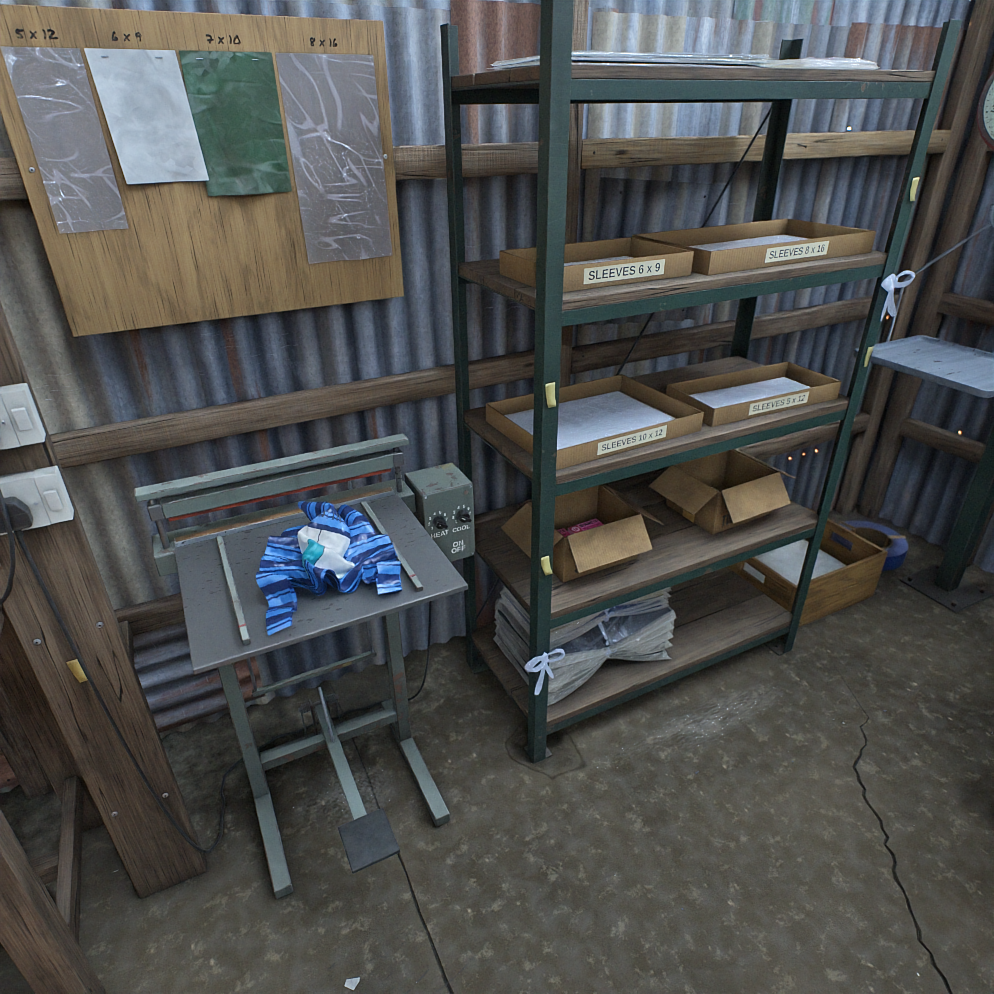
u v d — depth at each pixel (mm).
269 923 1523
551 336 1299
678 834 1699
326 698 1887
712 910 1536
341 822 1739
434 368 1830
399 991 1401
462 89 1380
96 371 1496
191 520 1743
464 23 1515
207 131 1331
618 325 2079
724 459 2141
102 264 1351
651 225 1951
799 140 2009
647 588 1782
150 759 1415
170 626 1818
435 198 1667
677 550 1883
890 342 2070
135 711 1350
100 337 1460
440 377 1815
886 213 2408
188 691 1927
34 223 1335
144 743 1392
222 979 1425
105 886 1601
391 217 1564
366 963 1449
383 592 1160
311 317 1646
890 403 2787
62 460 1488
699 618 2212
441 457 1999
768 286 1505
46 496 1065
